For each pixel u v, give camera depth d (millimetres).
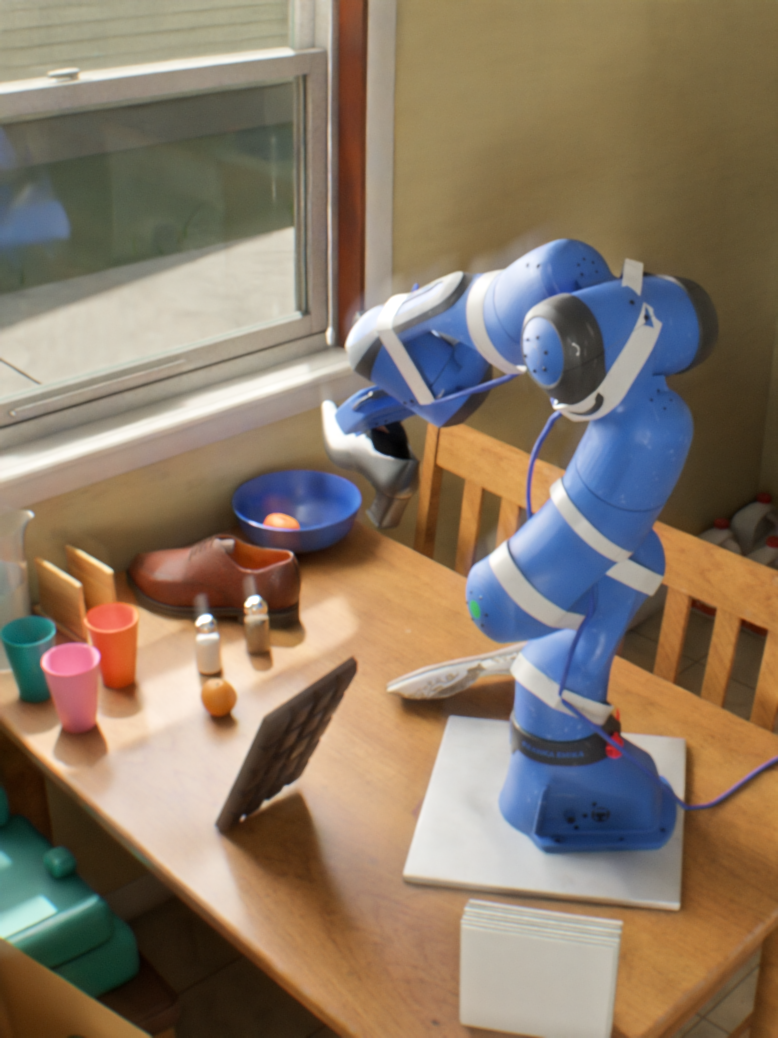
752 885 1550
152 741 1744
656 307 1383
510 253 2745
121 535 2169
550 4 2654
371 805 1658
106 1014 1220
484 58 2551
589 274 1443
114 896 2316
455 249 2619
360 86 2340
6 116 1913
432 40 2438
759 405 3682
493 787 1692
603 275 1453
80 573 2007
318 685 1484
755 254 3473
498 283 1509
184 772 1689
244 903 1473
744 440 3666
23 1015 1318
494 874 1537
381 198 2424
